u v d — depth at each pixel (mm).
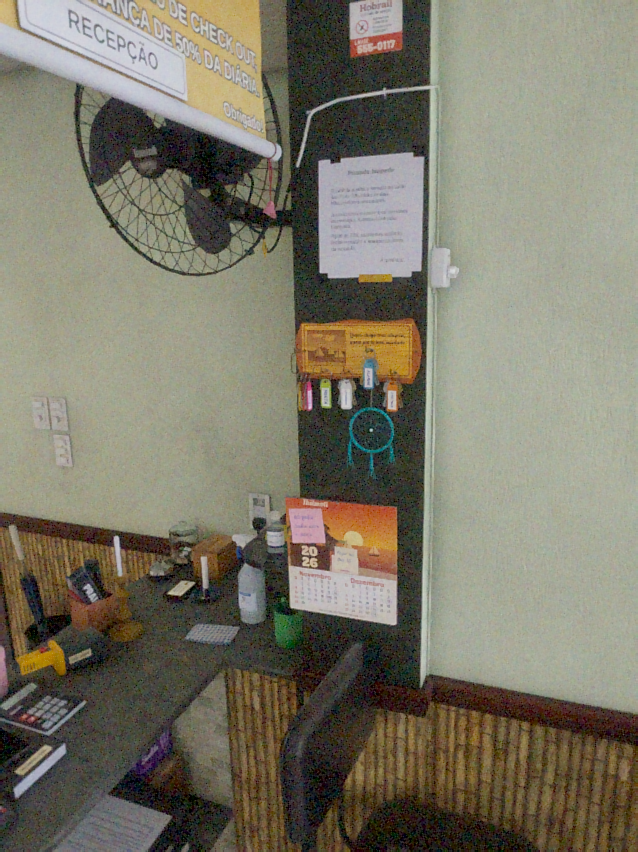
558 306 1130
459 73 1106
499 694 1320
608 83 1025
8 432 2379
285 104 1708
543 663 1287
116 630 1614
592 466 1167
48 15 504
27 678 1440
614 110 1030
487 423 1224
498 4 1059
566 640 1258
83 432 2236
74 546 2371
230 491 2052
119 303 2057
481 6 1069
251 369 1925
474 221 1152
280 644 1550
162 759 1593
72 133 1984
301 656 1513
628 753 1255
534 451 1202
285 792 1026
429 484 1276
